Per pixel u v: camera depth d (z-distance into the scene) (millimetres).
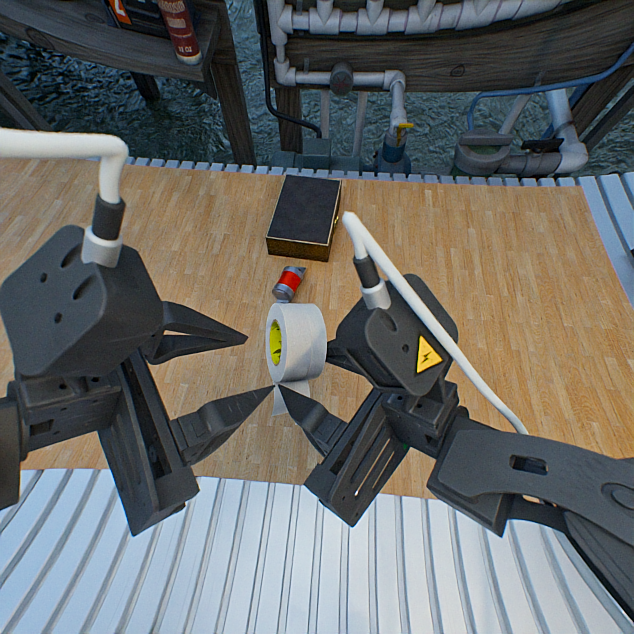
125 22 1057
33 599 451
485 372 568
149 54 1029
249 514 475
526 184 779
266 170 811
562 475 160
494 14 1051
